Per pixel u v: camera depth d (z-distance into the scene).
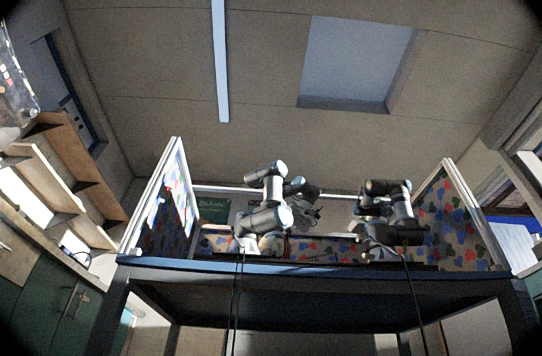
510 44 1.740
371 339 1.533
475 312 1.626
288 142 2.626
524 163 1.909
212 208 2.884
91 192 2.217
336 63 2.215
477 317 1.598
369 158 2.761
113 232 2.583
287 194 1.250
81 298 1.240
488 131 2.112
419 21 1.696
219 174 3.049
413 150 2.647
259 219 0.923
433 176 1.336
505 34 1.687
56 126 1.603
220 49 1.864
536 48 1.723
